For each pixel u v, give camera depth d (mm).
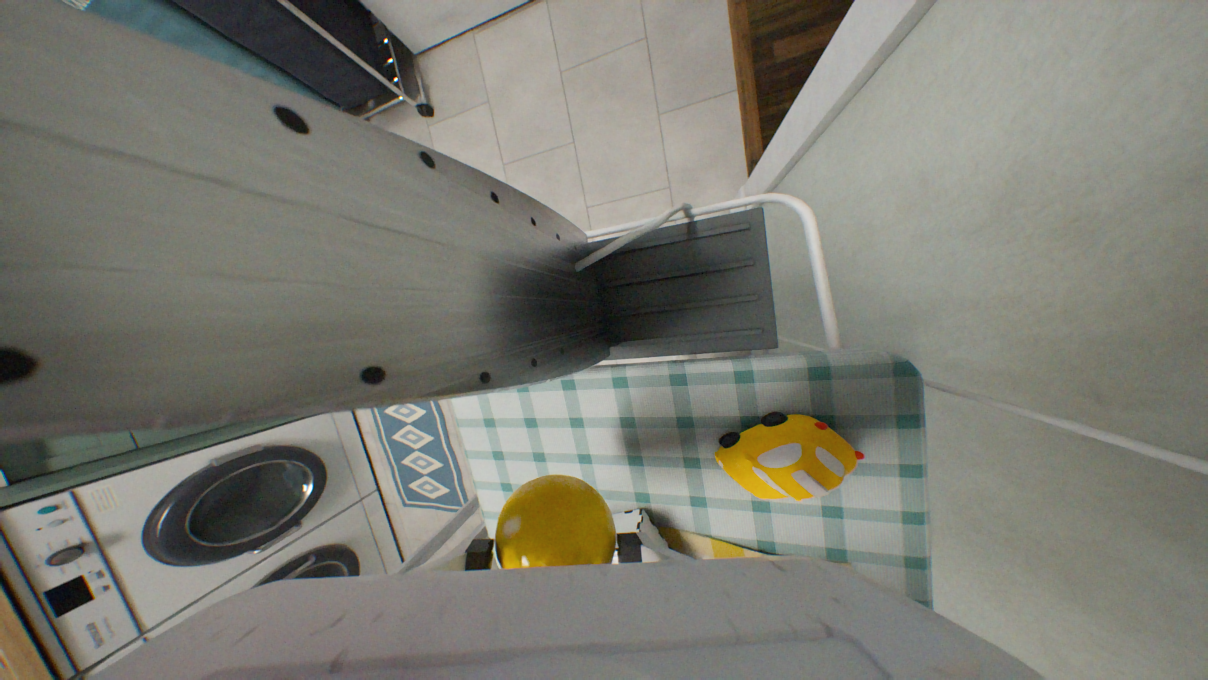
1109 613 203
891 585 210
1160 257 158
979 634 309
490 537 319
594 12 958
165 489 1042
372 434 1678
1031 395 228
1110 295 179
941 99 259
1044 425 223
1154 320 164
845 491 207
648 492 252
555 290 131
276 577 1243
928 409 328
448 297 67
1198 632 166
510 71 1071
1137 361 172
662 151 979
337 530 1507
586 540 129
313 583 92
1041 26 190
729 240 212
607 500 266
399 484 1686
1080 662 224
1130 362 175
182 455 1096
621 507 263
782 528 225
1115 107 165
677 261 225
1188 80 142
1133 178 163
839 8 792
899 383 186
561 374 123
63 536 862
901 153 309
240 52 879
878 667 63
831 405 199
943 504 328
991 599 289
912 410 187
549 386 260
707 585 89
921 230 300
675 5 893
